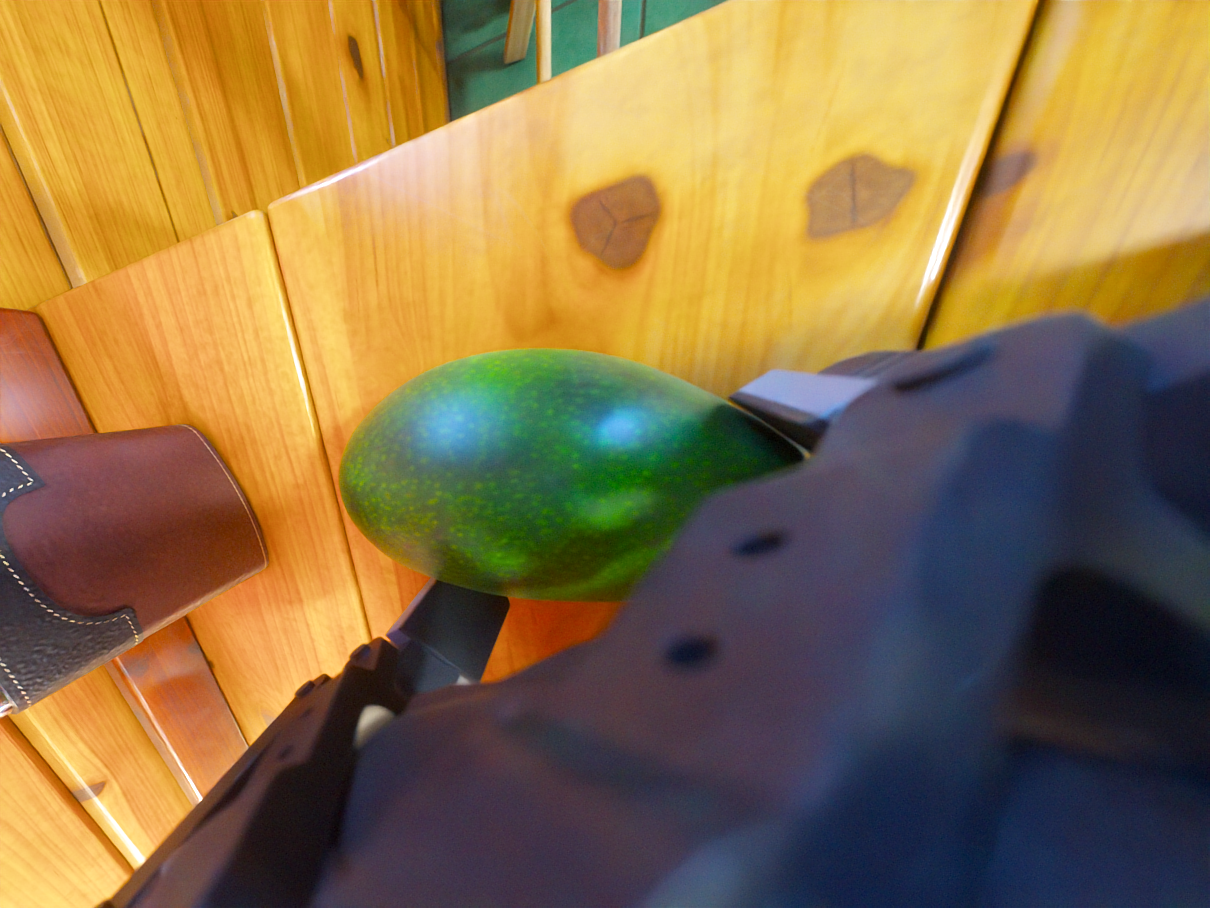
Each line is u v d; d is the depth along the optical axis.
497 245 0.105
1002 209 0.072
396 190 0.108
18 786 0.203
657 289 0.096
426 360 0.125
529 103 0.090
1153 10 0.059
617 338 0.103
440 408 0.072
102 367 0.188
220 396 0.167
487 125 0.095
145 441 0.155
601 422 0.063
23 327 0.181
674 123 0.083
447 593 0.102
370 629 0.195
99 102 0.224
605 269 0.098
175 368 0.170
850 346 0.087
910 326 0.083
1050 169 0.068
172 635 0.252
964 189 0.073
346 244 0.120
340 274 0.124
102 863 0.240
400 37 0.542
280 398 0.155
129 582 0.137
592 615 0.142
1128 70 0.062
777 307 0.089
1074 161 0.067
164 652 0.248
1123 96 0.063
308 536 0.183
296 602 0.209
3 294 0.191
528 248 0.102
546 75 0.501
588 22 0.607
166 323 0.161
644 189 0.089
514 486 0.065
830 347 0.088
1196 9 0.058
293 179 0.366
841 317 0.086
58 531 0.122
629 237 0.094
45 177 0.203
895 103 0.071
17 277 0.195
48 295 0.206
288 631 0.224
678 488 0.062
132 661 0.231
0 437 0.176
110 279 0.162
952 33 0.066
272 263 0.133
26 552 0.114
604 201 0.093
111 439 0.146
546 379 0.067
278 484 0.176
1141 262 0.069
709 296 0.093
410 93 0.576
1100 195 0.067
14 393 0.179
